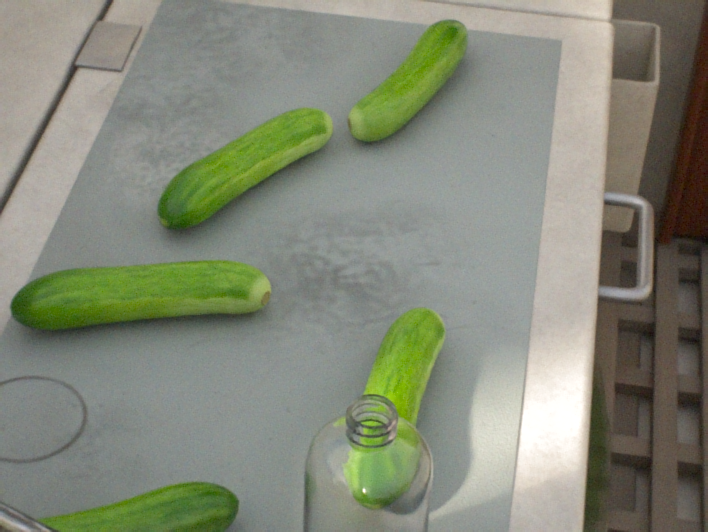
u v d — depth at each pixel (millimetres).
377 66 1168
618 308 1534
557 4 1245
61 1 1223
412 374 882
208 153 1081
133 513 795
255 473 863
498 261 1005
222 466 866
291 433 887
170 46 1179
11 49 1170
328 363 930
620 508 1361
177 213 991
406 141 1099
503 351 943
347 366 929
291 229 1022
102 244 1004
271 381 917
